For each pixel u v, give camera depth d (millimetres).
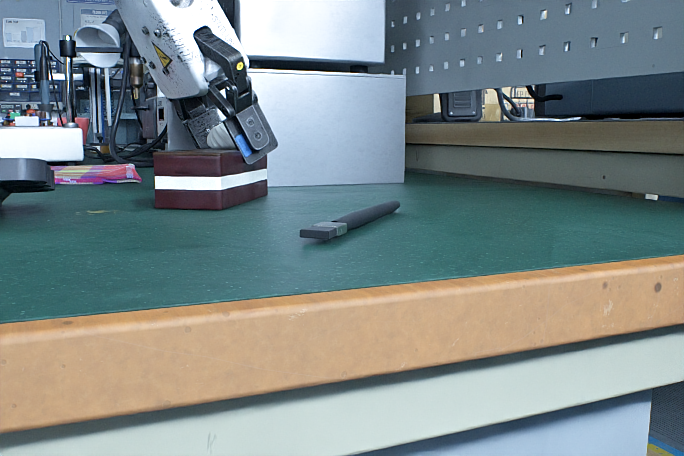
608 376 305
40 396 188
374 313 229
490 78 799
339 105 695
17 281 247
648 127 584
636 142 597
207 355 207
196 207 476
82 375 192
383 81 712
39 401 188
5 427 185
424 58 934
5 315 201
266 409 236
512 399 283
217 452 231
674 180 571
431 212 468
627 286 278
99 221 414
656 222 422
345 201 540
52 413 190
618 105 685
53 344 187
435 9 900
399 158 732
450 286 244
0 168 394
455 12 857
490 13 791
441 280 254
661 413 1966
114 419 214
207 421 228
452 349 245
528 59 734
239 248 321
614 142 621
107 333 193
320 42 680
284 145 676
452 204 521
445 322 242
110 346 194
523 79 744
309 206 502
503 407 281
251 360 213
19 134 1039
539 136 716
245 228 387
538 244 336
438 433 269
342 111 697
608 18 625
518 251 316
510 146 762
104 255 301
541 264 285
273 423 238
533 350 284
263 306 215
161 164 476
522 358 282
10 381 184
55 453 208
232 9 654
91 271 266
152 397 201
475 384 273
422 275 262
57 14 5328
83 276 257
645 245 334
